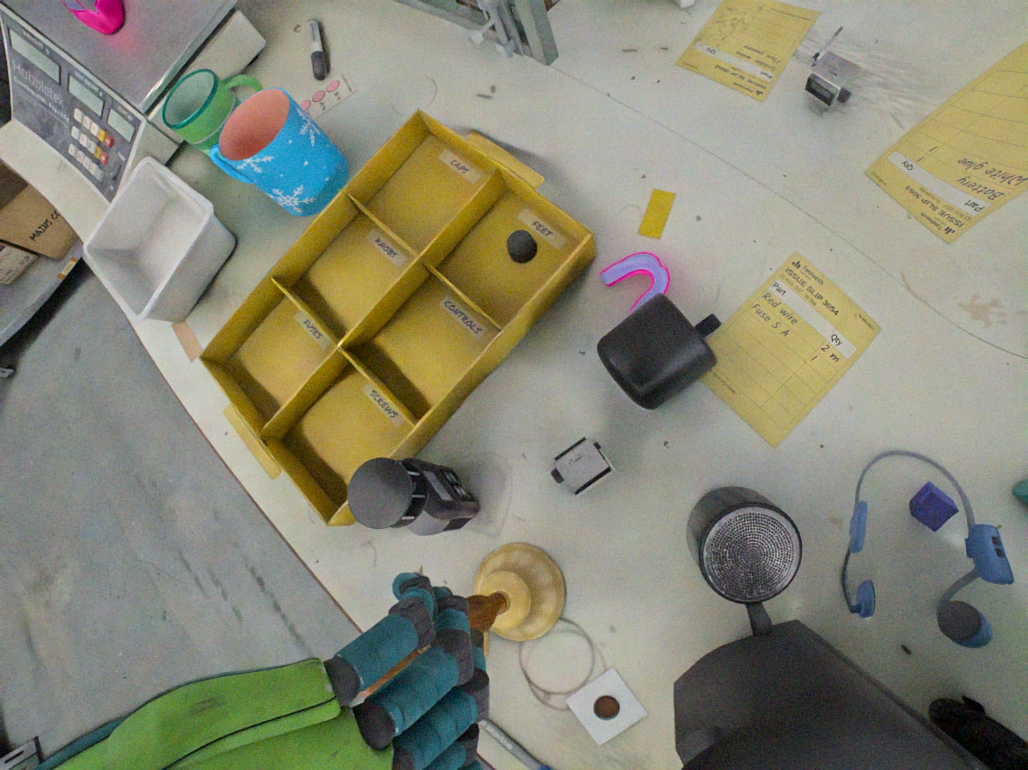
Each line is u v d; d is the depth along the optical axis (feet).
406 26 2.208
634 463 1.582
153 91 2.124
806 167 1.638
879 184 1.559
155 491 5.635
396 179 2.005
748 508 1.230
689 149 1.752
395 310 1.870
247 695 0.472
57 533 5.948
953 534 1.310
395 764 0.539
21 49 2.468
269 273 1.895
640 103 1.835
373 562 1.718
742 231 1.649
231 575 5.162
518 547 1.588
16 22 2.446
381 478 1.220
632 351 1.400
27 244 6.152
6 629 5.765
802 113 1.678
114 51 2.230
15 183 5.912
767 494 1.473
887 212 1.538
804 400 1.498
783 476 1.472
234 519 5.284
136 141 2.188
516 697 1.521
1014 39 1.566
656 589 1.493
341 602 1.716
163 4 2.216
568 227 1.726
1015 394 1.347
